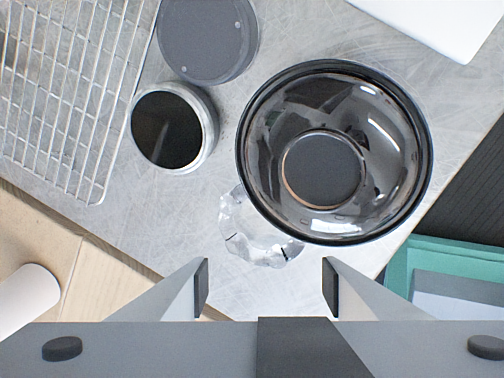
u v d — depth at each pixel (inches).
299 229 10.90
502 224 46.67
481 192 46.07
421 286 39.48
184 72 12.48
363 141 9.25
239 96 13.30
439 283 39.95
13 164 17.44
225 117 13.71
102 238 17.41
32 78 15.55
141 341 2.90
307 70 9.78
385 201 9.74
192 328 3.12
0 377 2.42
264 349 2.38
